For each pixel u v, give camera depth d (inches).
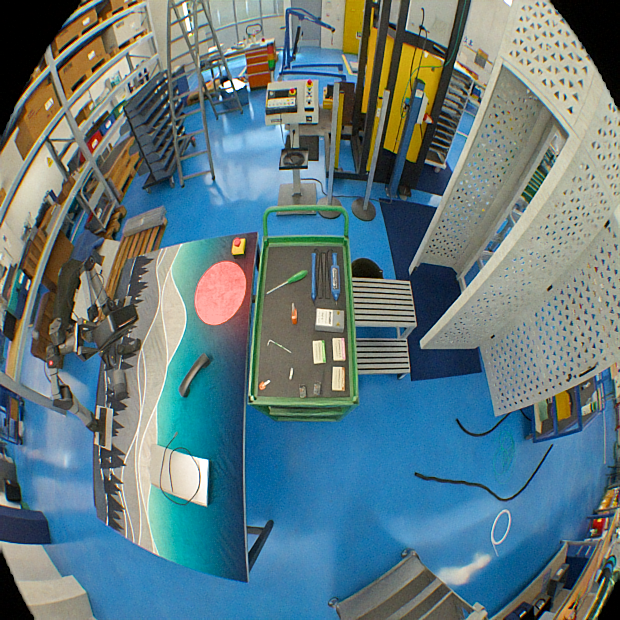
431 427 66.71
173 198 96.36
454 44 34.80
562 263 26.89
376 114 55.84
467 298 45.29
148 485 32.25
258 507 59.58
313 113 56.63
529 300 41.74
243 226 88.32
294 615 49.05
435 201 96.84
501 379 60.01
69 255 68.31
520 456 61.63
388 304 60.97
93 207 68.47
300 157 73.19
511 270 33.89
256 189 95.16
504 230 76.38
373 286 62.50
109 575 42.49
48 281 54.99
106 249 81.46
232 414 37.15
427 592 33.14
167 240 87.57
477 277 40.85
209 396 37.87
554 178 14.92
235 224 88.76
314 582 52.97
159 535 29.55
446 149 89.95
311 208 42.22
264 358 38.78
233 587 51.01
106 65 37.75
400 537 56.89
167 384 38.15
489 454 63.06
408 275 82.51
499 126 31.10
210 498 32.81
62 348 17.94
